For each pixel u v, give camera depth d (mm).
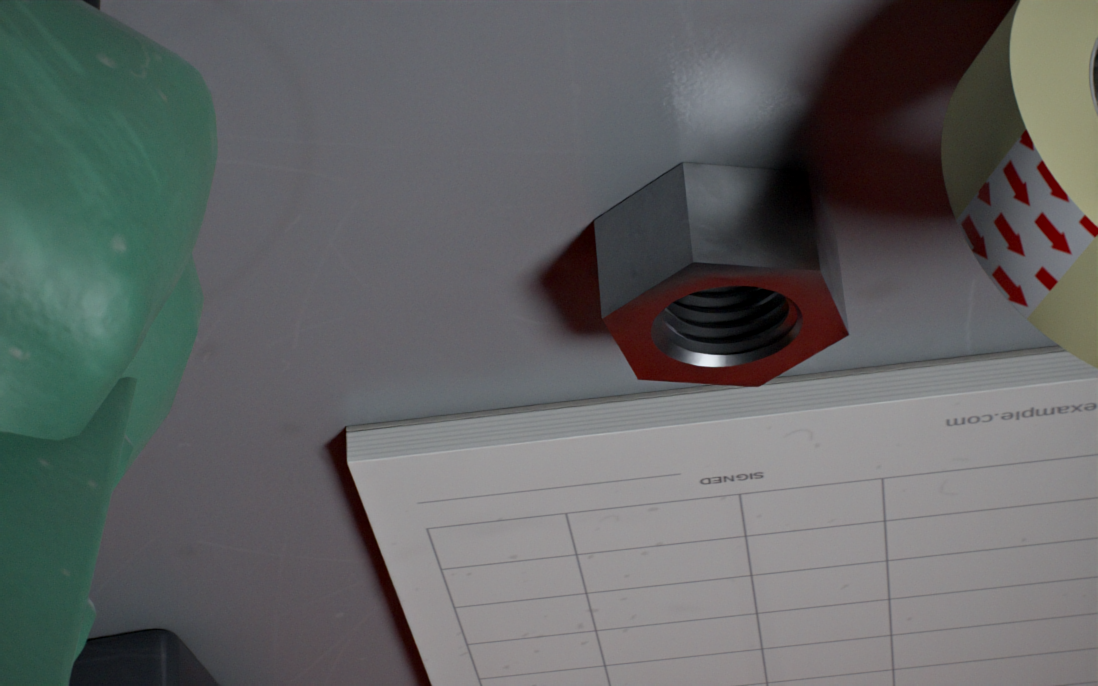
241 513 466
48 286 86
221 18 358
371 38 363
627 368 434
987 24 368
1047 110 331
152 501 461
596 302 418
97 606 490
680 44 368
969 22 367
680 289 387
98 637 500
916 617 498
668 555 473
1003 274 339
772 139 387
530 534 464
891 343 433
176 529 469
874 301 422
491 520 459
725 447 443
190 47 362
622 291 390
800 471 451
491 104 376
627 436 439
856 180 396
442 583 476
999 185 335
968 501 463
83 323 86
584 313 421
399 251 404
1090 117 333
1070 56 337
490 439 440
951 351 436
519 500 454
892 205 402
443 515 457
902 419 439
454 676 507
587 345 428
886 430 442
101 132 88
